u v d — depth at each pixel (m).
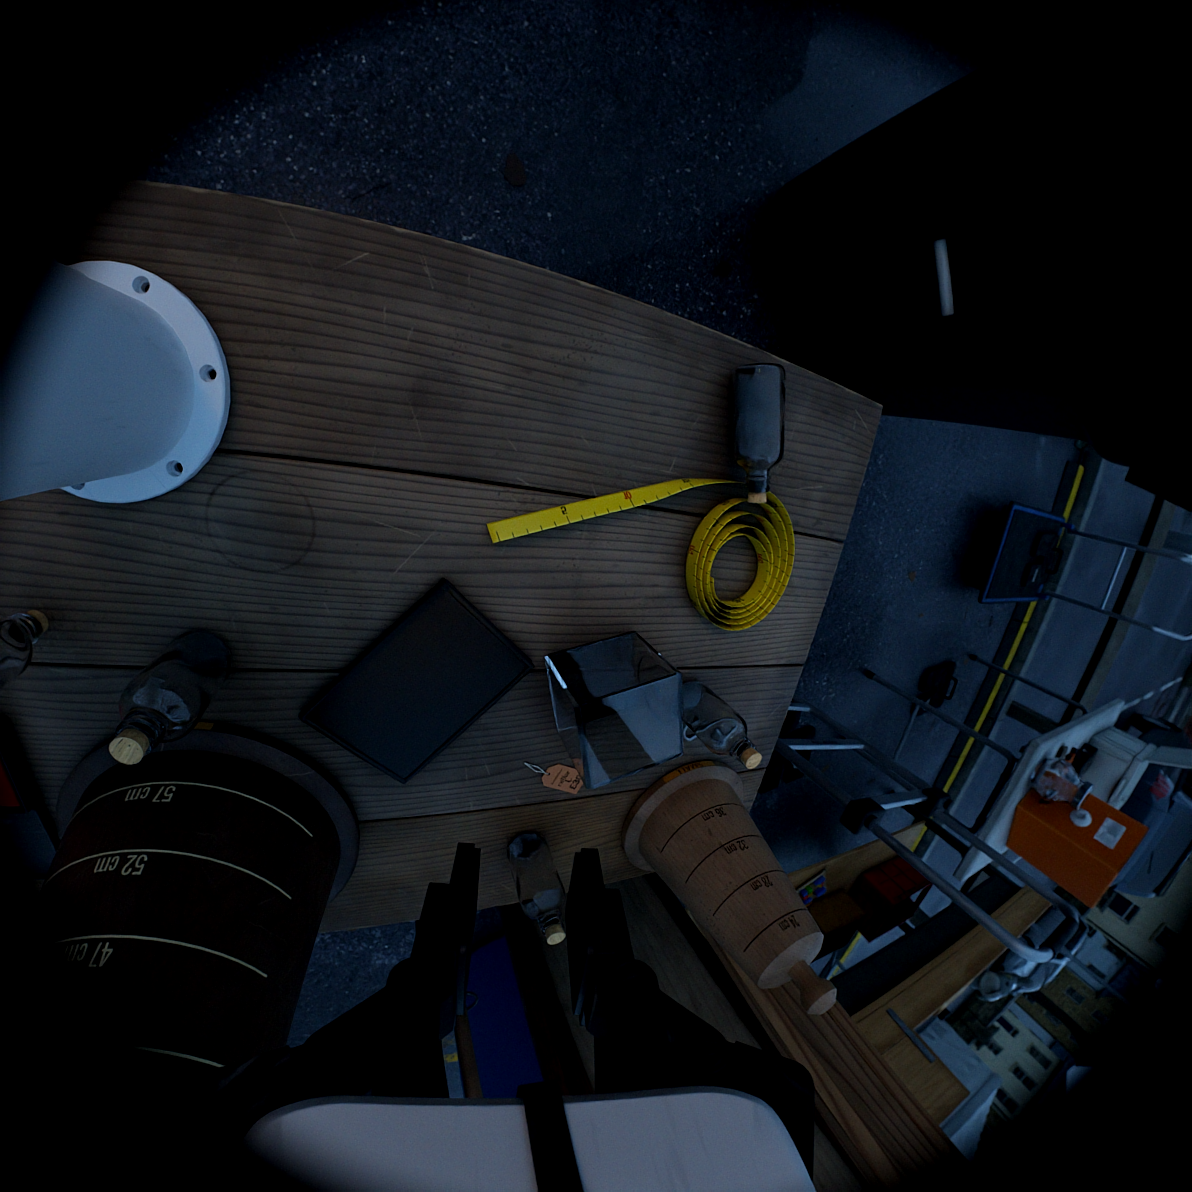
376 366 0.242
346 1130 0.055
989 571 1.866
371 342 0.236
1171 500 0.530
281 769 0.284
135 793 0.218
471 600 0.314
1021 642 2.522
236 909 0.202
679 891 0.404
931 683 2.173
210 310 0.198
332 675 0.292
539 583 0.330
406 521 0.279
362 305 0.227
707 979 0.832
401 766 0.325
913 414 1.029
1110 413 0.565
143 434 0.168
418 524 0.282
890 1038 1.124
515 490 0.300
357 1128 0.055
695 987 0.812
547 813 0.412
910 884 2.076
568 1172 0.054
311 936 0.250
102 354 0.126
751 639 0.437
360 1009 0.084
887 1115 0.284
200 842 0.213
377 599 0.288
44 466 0.117
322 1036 0.075
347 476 0.256
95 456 0.143
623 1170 0.056
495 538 0.296
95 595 0.216
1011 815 1.346
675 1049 0.088
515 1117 0.063
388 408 0.252
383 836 0.351
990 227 0.607
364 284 0.224
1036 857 1.355
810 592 0.449
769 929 0.333
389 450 0.261
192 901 0.187
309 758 0.301
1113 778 1.472
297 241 0.203
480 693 0.331
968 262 0.677
